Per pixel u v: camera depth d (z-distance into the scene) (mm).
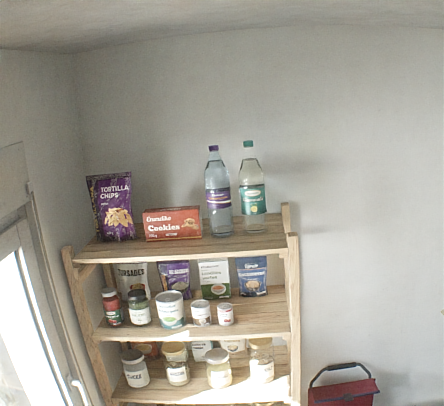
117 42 1533
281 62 1610
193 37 1606
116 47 1633
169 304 1533
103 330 1582
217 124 1693
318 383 1993
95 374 1585
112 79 1670
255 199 1493
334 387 1850
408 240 1764
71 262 1455
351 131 1661
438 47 1531
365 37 1554
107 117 1713
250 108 1667
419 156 1664
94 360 1565
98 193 1552
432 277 1803
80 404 1445
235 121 1685
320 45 1579
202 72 1642
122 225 1566
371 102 1623
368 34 1549
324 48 1581
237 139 1703
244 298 1757
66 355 1454
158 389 1680
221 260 1731
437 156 1657
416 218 1735
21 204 1218
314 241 1793
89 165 1772
